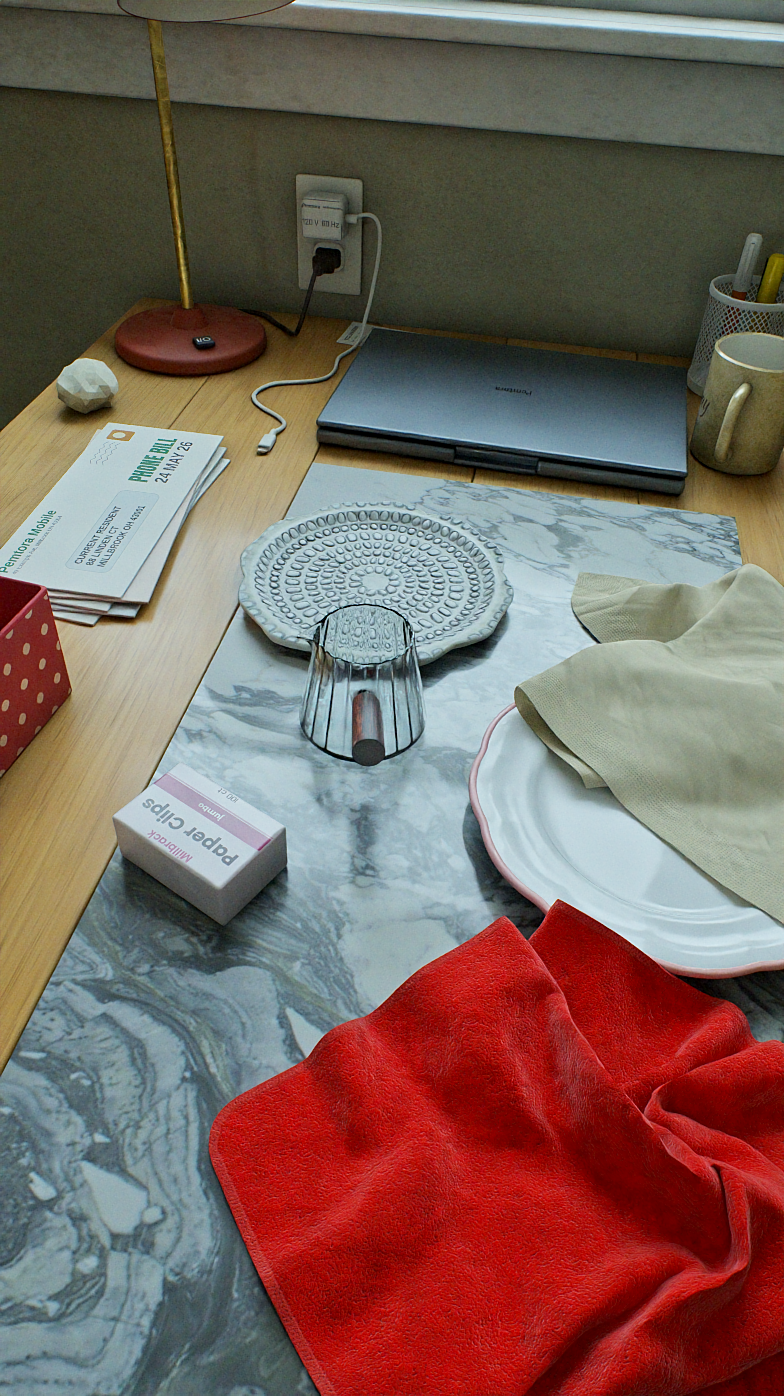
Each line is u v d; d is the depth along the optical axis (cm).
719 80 85.3
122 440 81.9
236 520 75.6
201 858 46.7
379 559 70.6
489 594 67.3
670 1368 32.8
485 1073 40.9
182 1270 36.4
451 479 81.7
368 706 51.3
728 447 79.1
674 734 55.5
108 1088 41.5
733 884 49.4
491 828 50.5
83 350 115.5
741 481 83.5
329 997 45.1
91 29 91.6
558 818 52.8
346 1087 40.8
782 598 64.3
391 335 97.6
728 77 85.0
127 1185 38.6
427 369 91.8
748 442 81.6
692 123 87.8
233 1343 34.7
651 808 53.4
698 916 48.0
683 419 86.2
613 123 88.9
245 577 67.2
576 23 83.1
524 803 52.4
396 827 52.9
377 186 97.4
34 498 76.8
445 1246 36.8
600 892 48.3
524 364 93.6
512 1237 37.2
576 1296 34.6
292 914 48.4
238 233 103.0
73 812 53.1
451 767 56.4
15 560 68.4
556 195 95.0
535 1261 36.4
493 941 45.1
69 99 97.3
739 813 53.4
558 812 53.1
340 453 84.2
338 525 73.7
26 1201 38.0
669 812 53.3
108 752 56.5
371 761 49.2
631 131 89.0
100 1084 41.6
